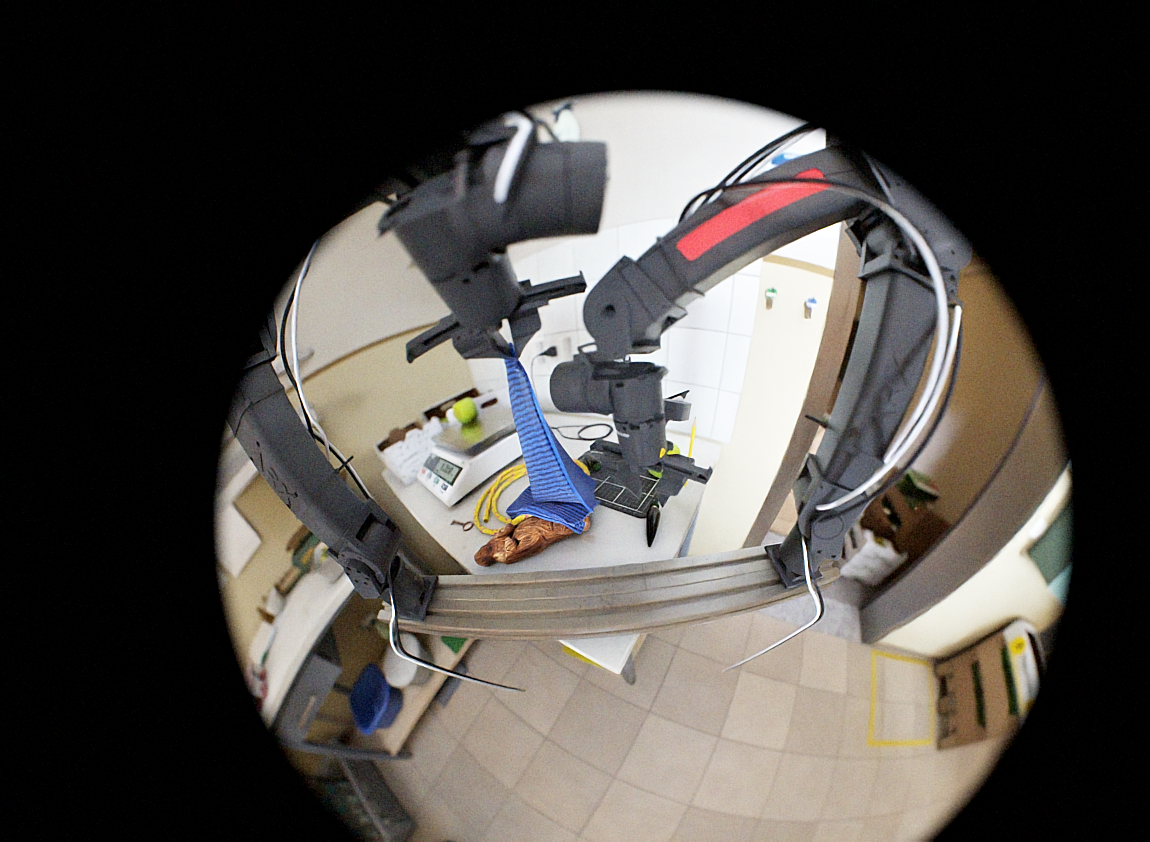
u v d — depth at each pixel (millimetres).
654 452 247
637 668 916
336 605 248
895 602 742
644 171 149
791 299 295
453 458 428
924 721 410
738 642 991
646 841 353
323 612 207
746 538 813
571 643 245
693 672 900
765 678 850
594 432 646
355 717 279
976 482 516
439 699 654
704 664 924
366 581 128
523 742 628
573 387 196
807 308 292
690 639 1014
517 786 476
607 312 144
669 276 107
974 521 341
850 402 125
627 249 331
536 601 240
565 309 500
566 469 295
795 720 682
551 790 494
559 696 802
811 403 426
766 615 1085
